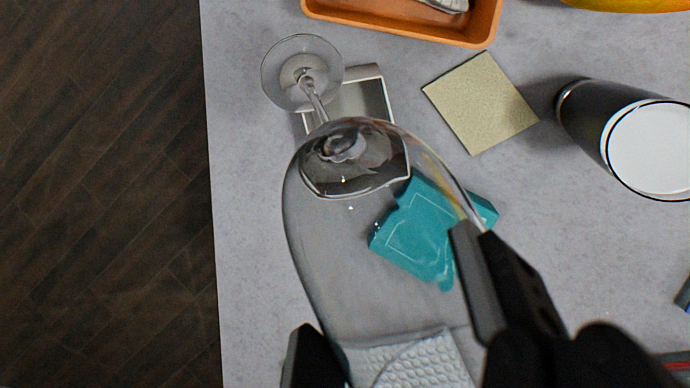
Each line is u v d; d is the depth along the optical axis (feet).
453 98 1.466
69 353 5.396
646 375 0.226
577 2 1.193
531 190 1.444
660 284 1.370
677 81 1.321
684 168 1.055
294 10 1.600
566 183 1.416
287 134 1.640
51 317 5.427
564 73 1.395
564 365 0.274
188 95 4.745
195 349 4.946
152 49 4.815
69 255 5.292
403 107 1.528
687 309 1.320
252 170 1.686
